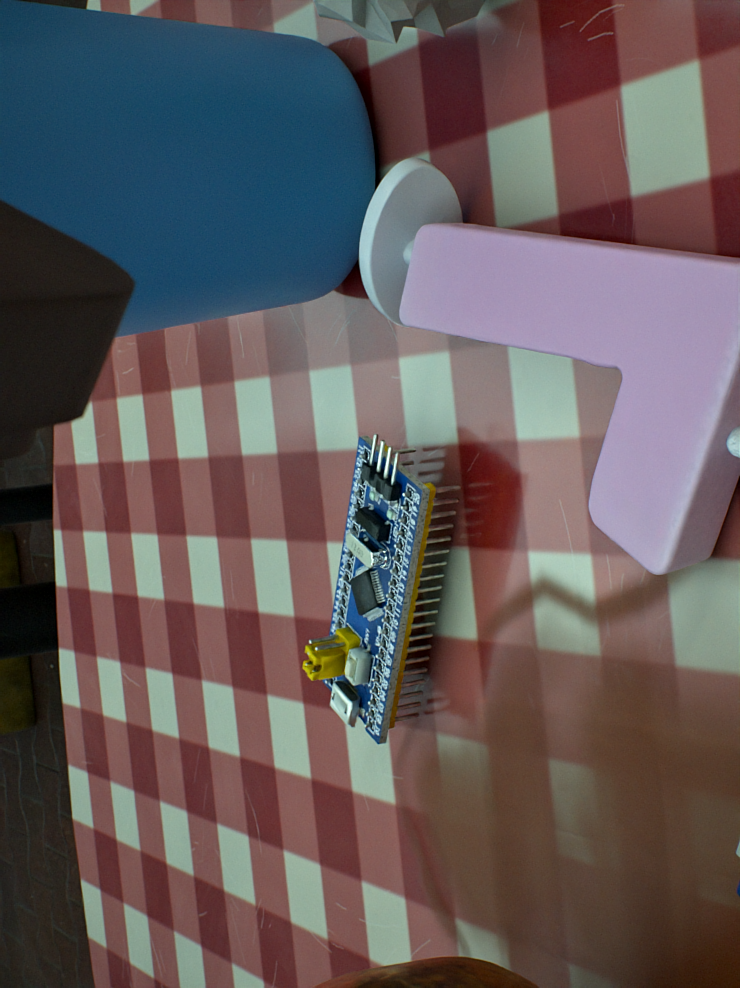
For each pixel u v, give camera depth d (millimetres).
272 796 375
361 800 339
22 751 4040
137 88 275
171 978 441
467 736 302
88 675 471
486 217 280
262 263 297
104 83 271
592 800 270
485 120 277
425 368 301
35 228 61
